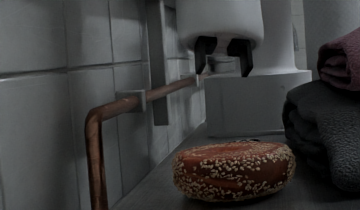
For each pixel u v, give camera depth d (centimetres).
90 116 51.9
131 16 79.8
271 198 44.2
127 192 72.8
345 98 57.6
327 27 120.1
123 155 71.9
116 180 68.3
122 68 73.8
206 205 43.7
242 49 51.4
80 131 57.0
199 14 49.9
